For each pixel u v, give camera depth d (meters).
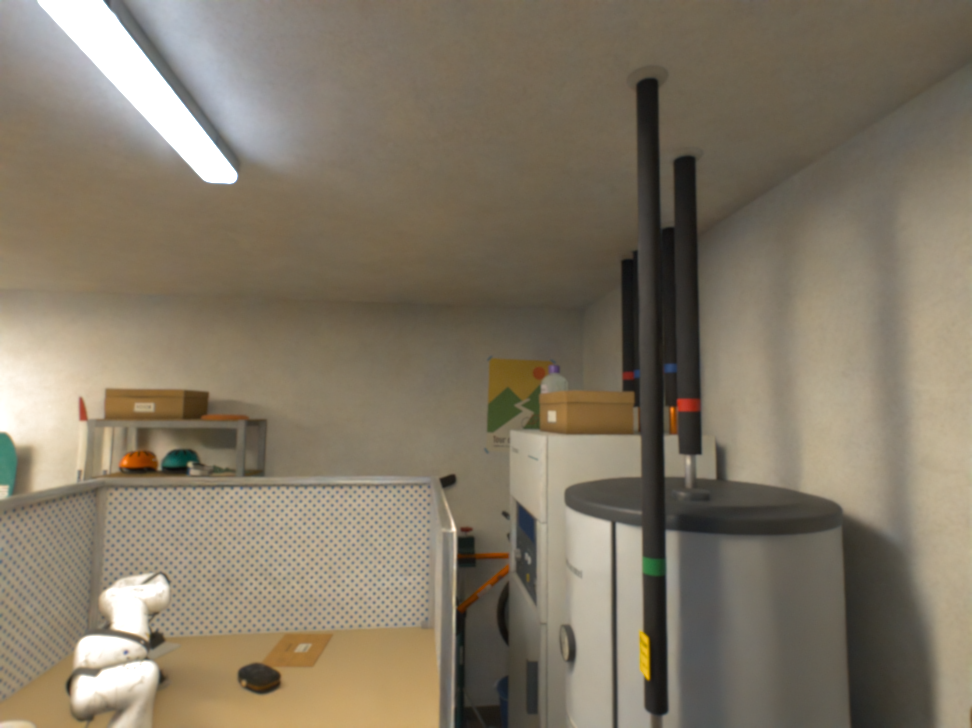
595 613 1.160
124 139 1.346
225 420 2.753
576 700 1.217
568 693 1.279
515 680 2.055
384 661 2.090
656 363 1.012
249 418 3.165
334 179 1.565
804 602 1.021
